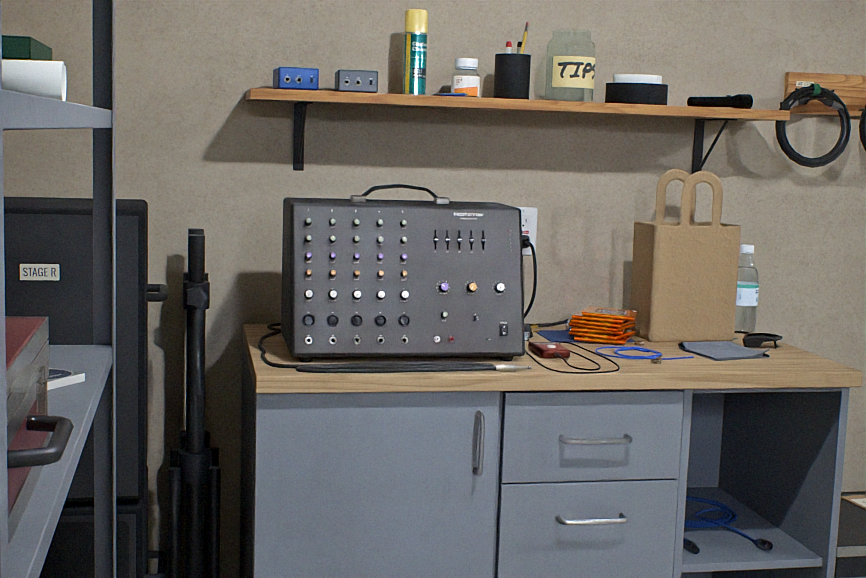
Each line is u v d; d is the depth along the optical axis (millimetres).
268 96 2442
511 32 2748
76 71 2568
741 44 2865
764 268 2957
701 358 2462
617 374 2272
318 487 2209
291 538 2212
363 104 2577
